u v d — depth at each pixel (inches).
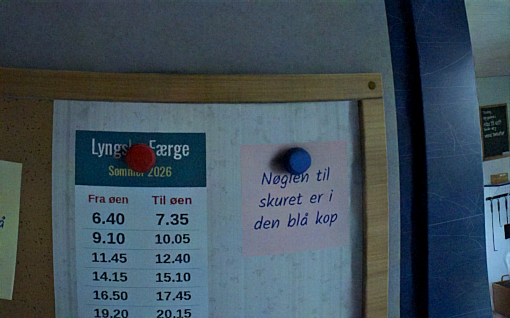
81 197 13.21
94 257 12.63
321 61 15.98
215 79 14.67
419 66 16.43
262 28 16.09
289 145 14.57
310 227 13.75
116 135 13.99
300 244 13.53
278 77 14.95
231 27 15.96
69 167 13.47
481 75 156.18
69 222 12.91
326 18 16.53
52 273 12.31
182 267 12.88
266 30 16.09
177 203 13.54
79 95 13.94
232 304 12.65
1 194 12.88
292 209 13.89
